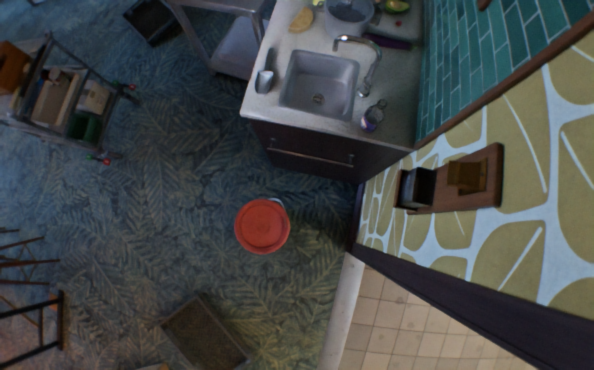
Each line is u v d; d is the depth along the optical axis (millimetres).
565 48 245
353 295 1660
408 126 868
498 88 412
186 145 1825
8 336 1622
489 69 451
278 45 921
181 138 1833
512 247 338
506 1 375
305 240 1719
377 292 1661
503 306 308
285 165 1642
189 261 1715
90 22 2053
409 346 1599
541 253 275
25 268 1722
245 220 1508
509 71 383
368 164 1194
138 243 1738
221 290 1685
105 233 1752
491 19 437
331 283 1678
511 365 1529
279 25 935
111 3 2076
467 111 527
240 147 1812
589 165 213
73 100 1282
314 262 1699
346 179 1656
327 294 1668
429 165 735
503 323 296
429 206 641
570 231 232
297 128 935
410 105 878
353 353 1606
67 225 1767
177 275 1703
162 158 1817
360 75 897
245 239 1492
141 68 1932
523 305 270
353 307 1651
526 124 345
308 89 1036
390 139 863
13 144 1895
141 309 1672
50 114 1281
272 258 1708
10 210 1801
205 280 1696
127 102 1892
